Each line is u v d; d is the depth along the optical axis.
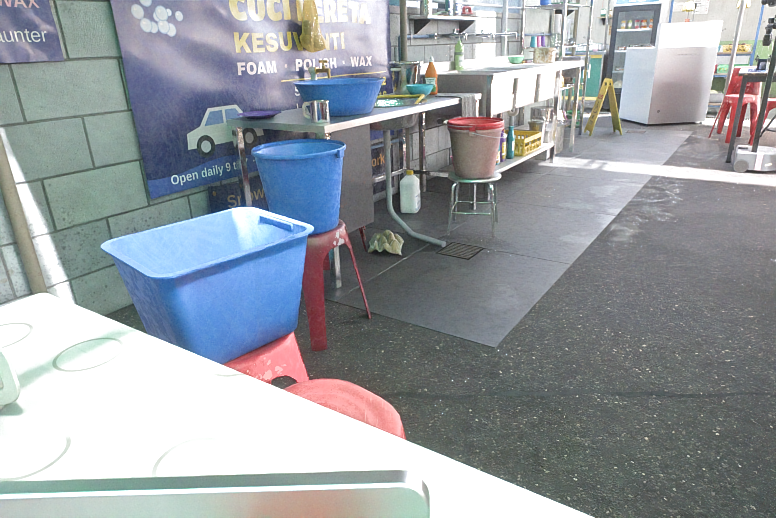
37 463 0.440
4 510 0.207
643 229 3.127
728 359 1.853
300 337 2.101
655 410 1.615
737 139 5.653
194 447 0.451
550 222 3.301
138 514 0.207
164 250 1.198
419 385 1.777
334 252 2.441
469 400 1.693
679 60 6.392
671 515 1.260
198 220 1.246
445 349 1.980
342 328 2.156
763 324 2.064
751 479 1.353
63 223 2.122
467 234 3.150
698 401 1.647
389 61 3.677
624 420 1.578
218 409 0.498
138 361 0.581
